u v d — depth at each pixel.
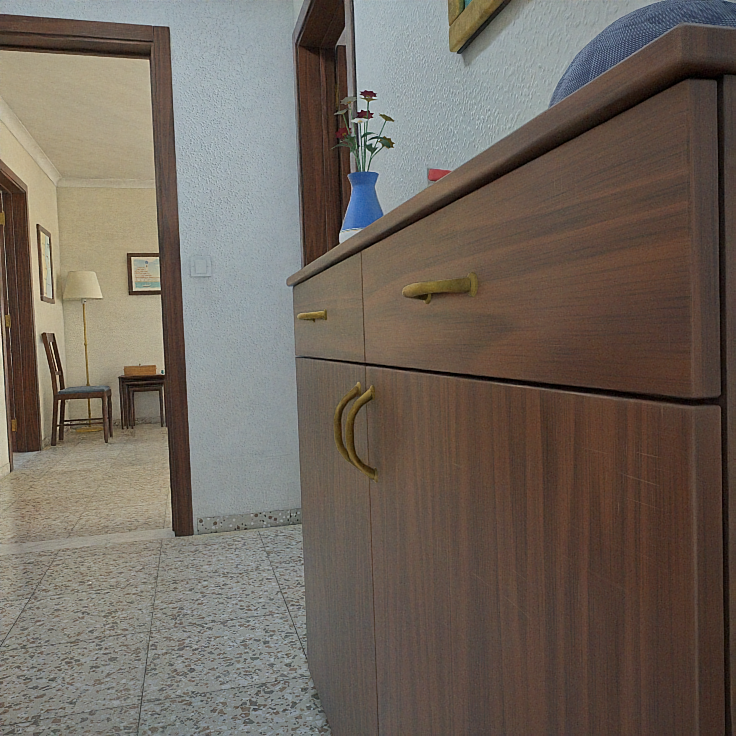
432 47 1.366
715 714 0.334
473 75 1.185
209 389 2.876
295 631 1.891
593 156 0.393
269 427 2.946
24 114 4.817
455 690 0.649
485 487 0.560
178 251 2.813
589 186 0.399
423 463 0.708
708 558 0.330
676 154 0.328
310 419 1.364
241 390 2.910
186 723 1.453
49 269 6.091
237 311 2.895
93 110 4.787
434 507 0.682
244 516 2.922
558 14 0.916
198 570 2.427
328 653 1.290
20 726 1.465
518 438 0.500
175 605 2.110
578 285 0.414
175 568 2.458
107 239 6.825
